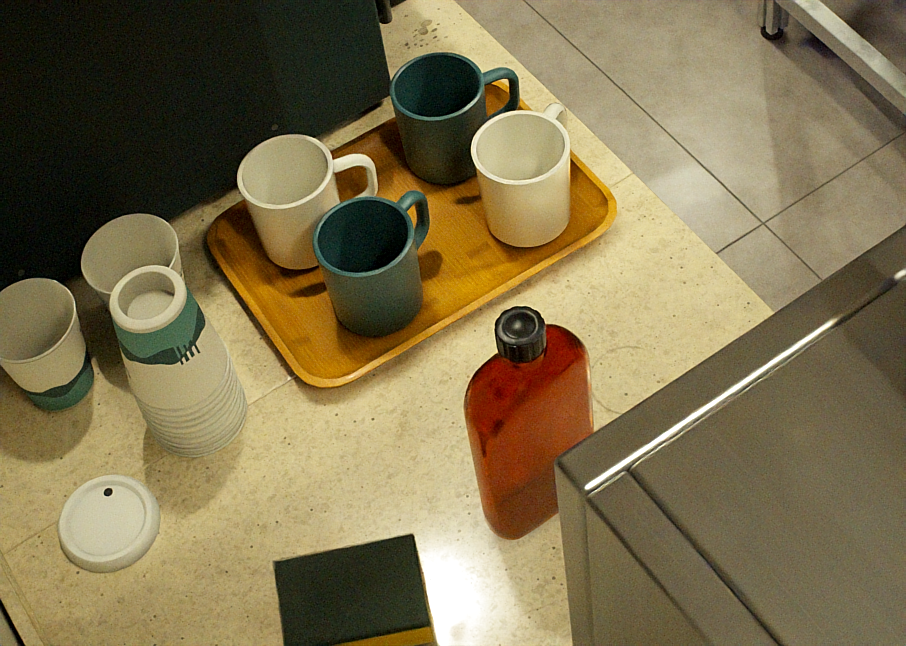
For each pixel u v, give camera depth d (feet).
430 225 4.204
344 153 4.339
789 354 1.508
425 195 4.268
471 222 4.195
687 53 8.579
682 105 8.353
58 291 3.881
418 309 4.011
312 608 3.466
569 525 1.534
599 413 3.817
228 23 3.907
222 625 3.586
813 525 1.393
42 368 3.774
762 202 7.907
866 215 7.788
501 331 3.134
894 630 1.323
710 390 1.490
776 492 1.418
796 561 1.374
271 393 3.955
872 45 8.482
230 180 4.316
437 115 4.360
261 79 4.112
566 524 1.542
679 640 1.407
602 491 1.439
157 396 3.659
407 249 3.799
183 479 3.832
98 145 3.925
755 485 1.425
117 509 3.771
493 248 4.136
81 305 4.191
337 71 4.271
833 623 1.335
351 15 4.154
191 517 3.766
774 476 1.428
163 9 3.749
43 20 3.551
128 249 4.034
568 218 4.120
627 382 3.860
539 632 3.494
